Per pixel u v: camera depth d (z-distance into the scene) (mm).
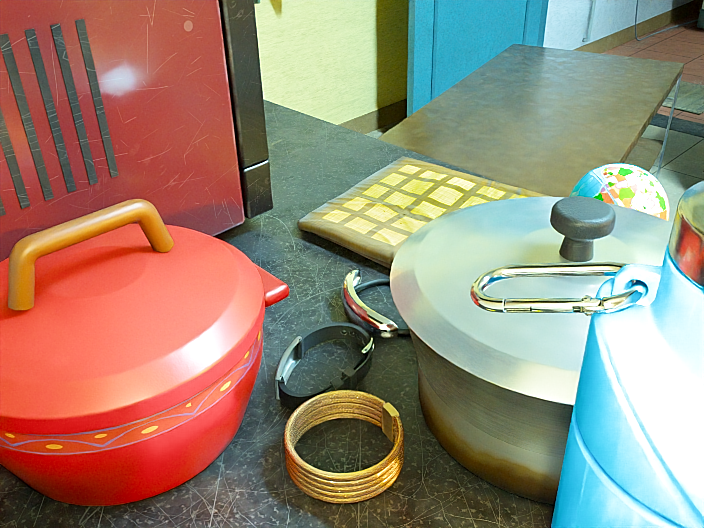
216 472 389
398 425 387
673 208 2438
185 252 396
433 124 1966
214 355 340
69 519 366
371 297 529
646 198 516
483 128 1931
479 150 1803
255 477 385
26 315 345
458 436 374
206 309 356
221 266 390
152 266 375
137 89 487
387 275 554
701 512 163
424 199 634
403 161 706
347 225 596
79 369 320
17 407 312
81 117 465
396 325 476
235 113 557
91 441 324
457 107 2078
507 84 2245
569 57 2477
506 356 318
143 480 355
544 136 1870
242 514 365
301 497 373
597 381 179
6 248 462
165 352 330
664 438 164
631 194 516
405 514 362
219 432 371
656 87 2179
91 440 323
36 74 435
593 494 190
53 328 337
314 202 665
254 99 562
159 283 364
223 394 355
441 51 2840
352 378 433
